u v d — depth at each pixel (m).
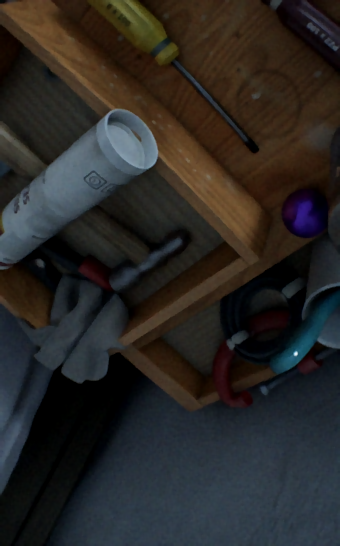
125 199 0.444
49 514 0.673
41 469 0.733
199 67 0.352
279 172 0.383
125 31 0.327
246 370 0.565
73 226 0.487
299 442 0.450
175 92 0.372
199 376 0.635
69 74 0.315
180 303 0.413
